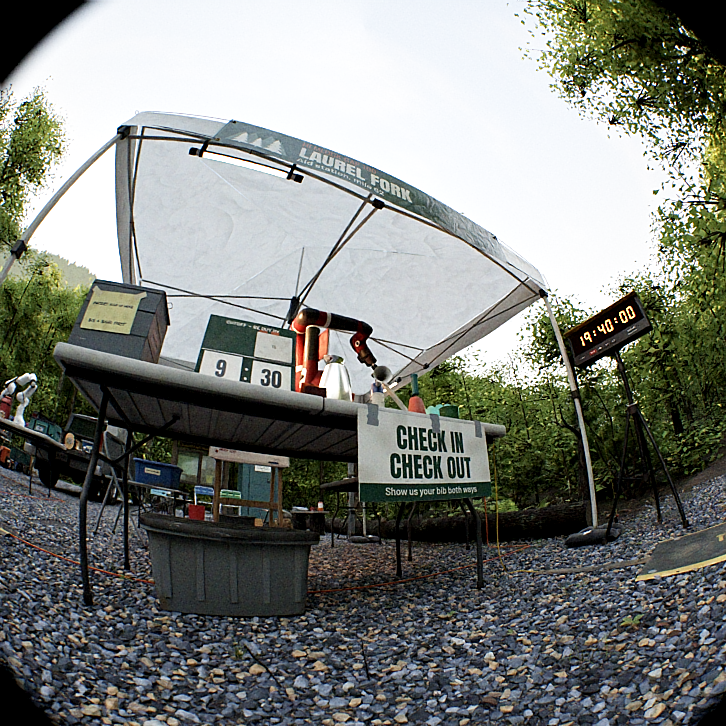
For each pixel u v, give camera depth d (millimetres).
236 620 698
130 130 847
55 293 16103
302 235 2752
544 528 2204
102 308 727
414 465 1061
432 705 303
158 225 1748
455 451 1182
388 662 496
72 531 1125
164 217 1718
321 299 3577
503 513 2695
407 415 1128
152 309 828
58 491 3280
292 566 879
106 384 685
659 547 774
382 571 1717
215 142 1113
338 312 3606
